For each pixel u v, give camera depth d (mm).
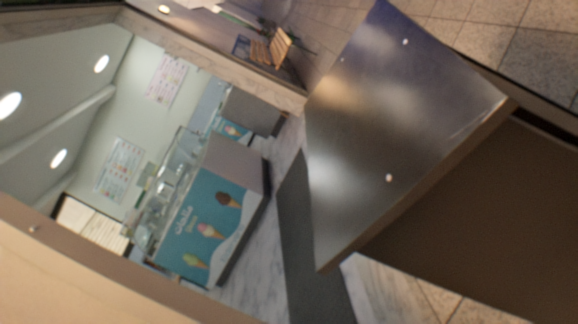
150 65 5021
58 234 574
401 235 357
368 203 349
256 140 4207
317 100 677
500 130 284
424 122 328
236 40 4299
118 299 540
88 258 559
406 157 328
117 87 5032
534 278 349
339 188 423
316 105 668
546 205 306
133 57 5021
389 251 371
